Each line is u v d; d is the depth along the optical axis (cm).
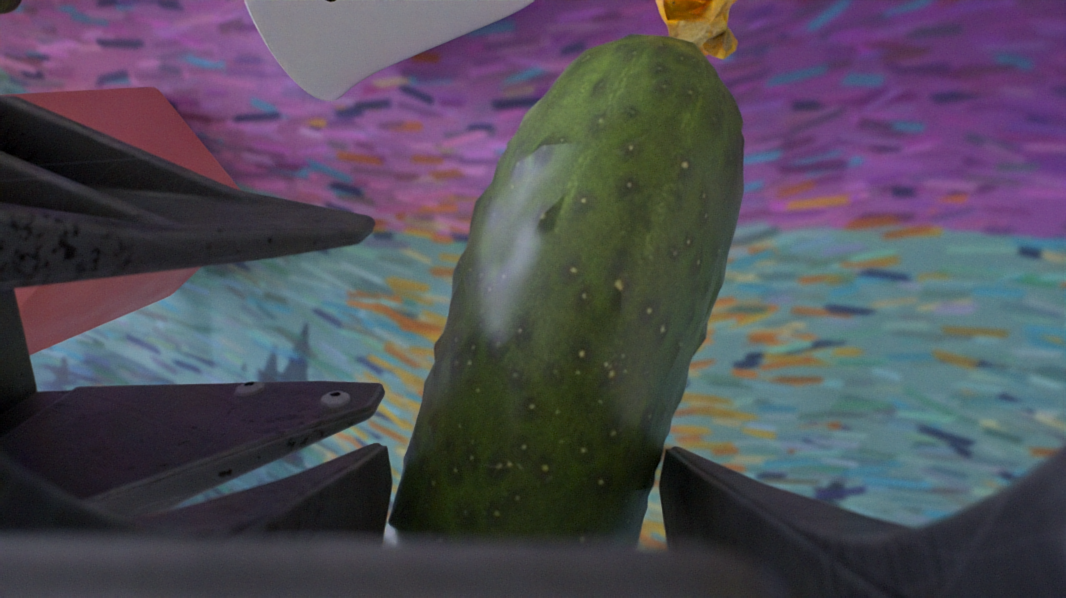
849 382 33.4
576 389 12.4
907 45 29.0
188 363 41.5
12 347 16.5
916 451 33.6
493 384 12.8
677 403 14.6
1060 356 31.0
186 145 35.8
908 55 29.1
